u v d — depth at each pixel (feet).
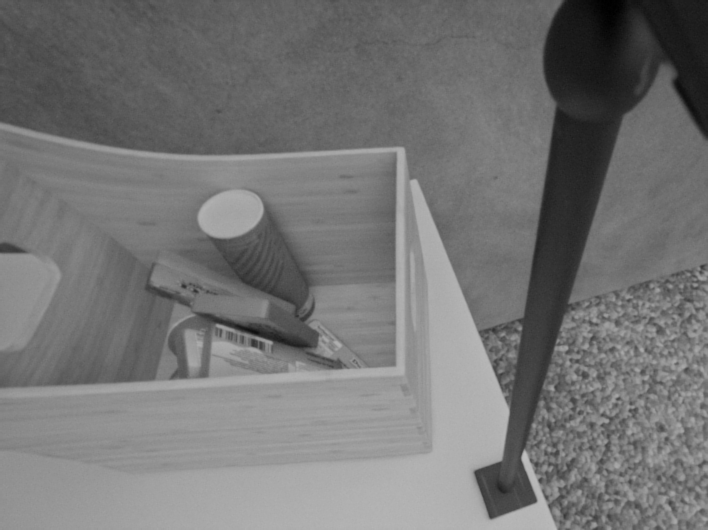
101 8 1.945
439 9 2.149
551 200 0.465
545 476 4.231
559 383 4.631
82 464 1.838
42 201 1.604
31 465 1.840
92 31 1.983
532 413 1.004
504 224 3.579
